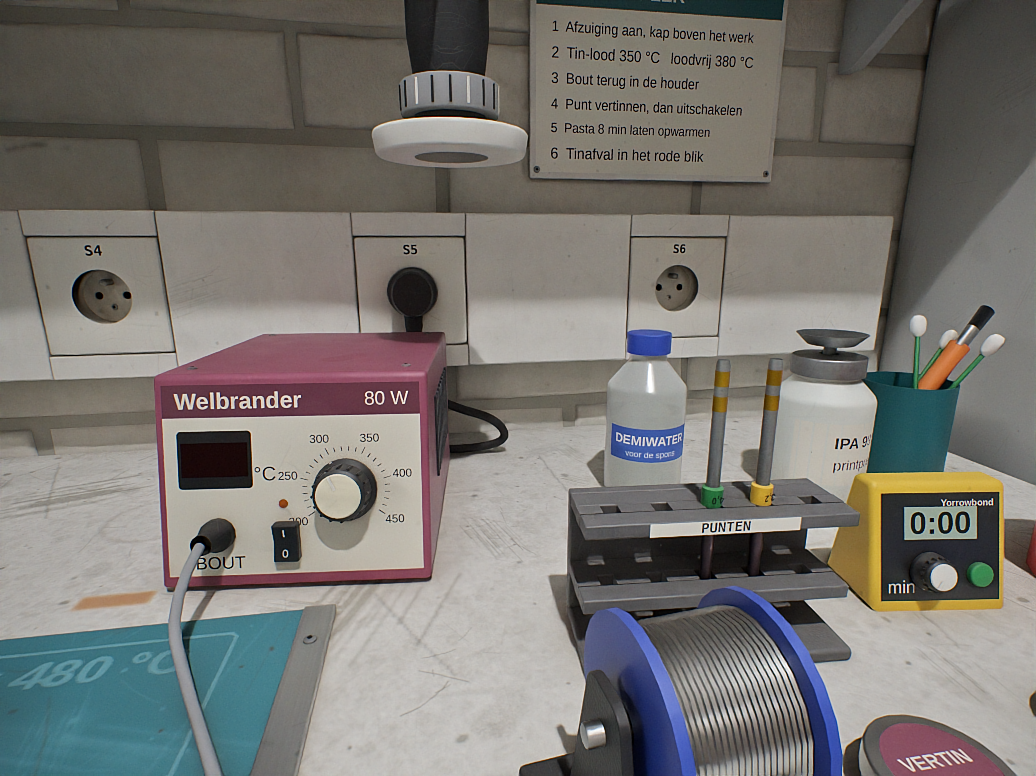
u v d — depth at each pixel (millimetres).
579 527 222
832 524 221
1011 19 432
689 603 223
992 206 452
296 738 189
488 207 477
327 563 277
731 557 250
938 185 498
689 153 487
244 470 272
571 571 243
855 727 197
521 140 292
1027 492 386
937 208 500
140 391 467
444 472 377
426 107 280
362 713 204
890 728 178
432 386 302
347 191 458
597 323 473
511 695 212
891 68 507
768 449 223
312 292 429
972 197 468
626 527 212
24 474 422
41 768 179
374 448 276
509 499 378
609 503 230
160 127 427
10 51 398
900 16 432
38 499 380
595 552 248
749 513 221
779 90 487
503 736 194
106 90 413
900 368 547
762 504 227
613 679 143
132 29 407
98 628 250
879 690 214
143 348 419
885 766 165
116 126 422
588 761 146
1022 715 202
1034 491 388
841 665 227
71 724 196
